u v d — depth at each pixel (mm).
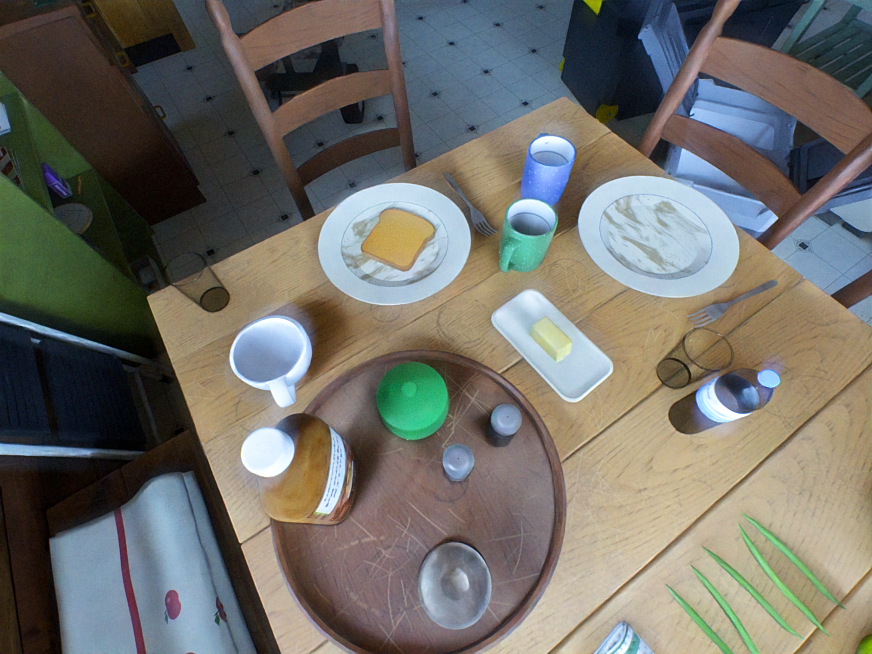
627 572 492
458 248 699
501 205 769
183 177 1676
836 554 495
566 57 2046
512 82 2156
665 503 526
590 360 613
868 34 1935
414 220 730
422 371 497
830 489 529
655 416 578
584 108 2028
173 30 2266
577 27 1895
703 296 667
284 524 492
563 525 469
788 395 587
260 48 762
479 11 2489
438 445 532
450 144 1946
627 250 704
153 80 2244
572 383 597
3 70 1165
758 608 473
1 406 801
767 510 519
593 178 795
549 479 509
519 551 474
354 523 492
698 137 811
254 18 2516
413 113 2059
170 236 1725
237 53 731
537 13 2463
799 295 663
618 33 1605
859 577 484
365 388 570
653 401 588
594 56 1841
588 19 1806
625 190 752
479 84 2155
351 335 650
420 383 486
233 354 562
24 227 927
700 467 545
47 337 1166
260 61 777
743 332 635
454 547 389
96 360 1101
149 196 1656
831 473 538
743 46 682
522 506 496
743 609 473
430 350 576
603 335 639
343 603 455
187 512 753
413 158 1099
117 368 1151
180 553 704
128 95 1370
